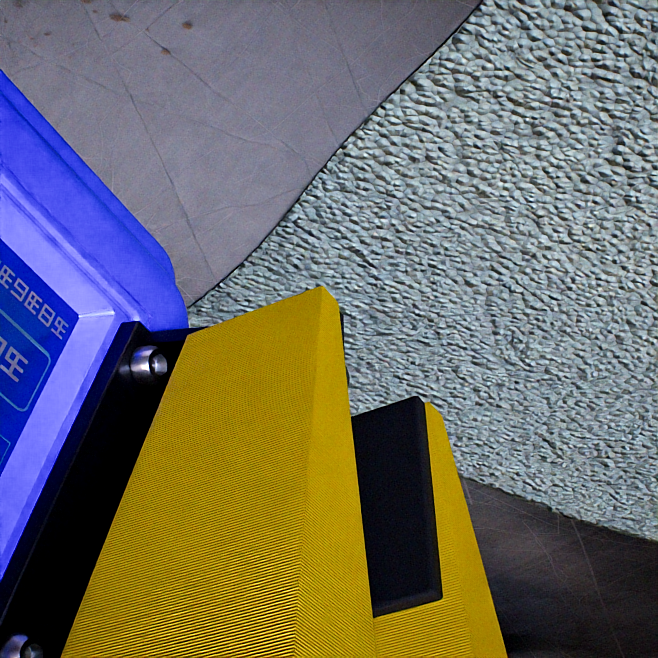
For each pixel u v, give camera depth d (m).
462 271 0.369
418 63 0.306
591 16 0.280
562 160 0.323
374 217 0.356
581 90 0.301
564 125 0.312
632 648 0.585
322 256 0.375
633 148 0.314
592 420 0.422
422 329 0.397
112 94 0.336
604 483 0.455
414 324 0.396
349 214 0.356
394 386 0.427
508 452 0.449
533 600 0.556
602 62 0.292
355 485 0.117
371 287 0.384
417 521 0.135
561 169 0.326
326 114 0.327
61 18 0.315
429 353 0.407
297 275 0.385
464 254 0.363
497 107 0.311
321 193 0.351
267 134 0.338
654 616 0.549
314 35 0.304
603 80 0.297
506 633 0.596
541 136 0.317
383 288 0.383
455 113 0.316
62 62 0.328
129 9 0.308
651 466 0.439
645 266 0.351
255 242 0.378
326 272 0.381
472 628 0.124
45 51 0.326
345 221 0.359
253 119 0.334
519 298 0.375
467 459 0.457
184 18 0.307
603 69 0.294
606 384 0.403
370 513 0.139
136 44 0.318
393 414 0.150
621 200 0.331
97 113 0.343
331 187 0.348
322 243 0.370
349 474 0.117
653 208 0.331
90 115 0.344
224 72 0.321
